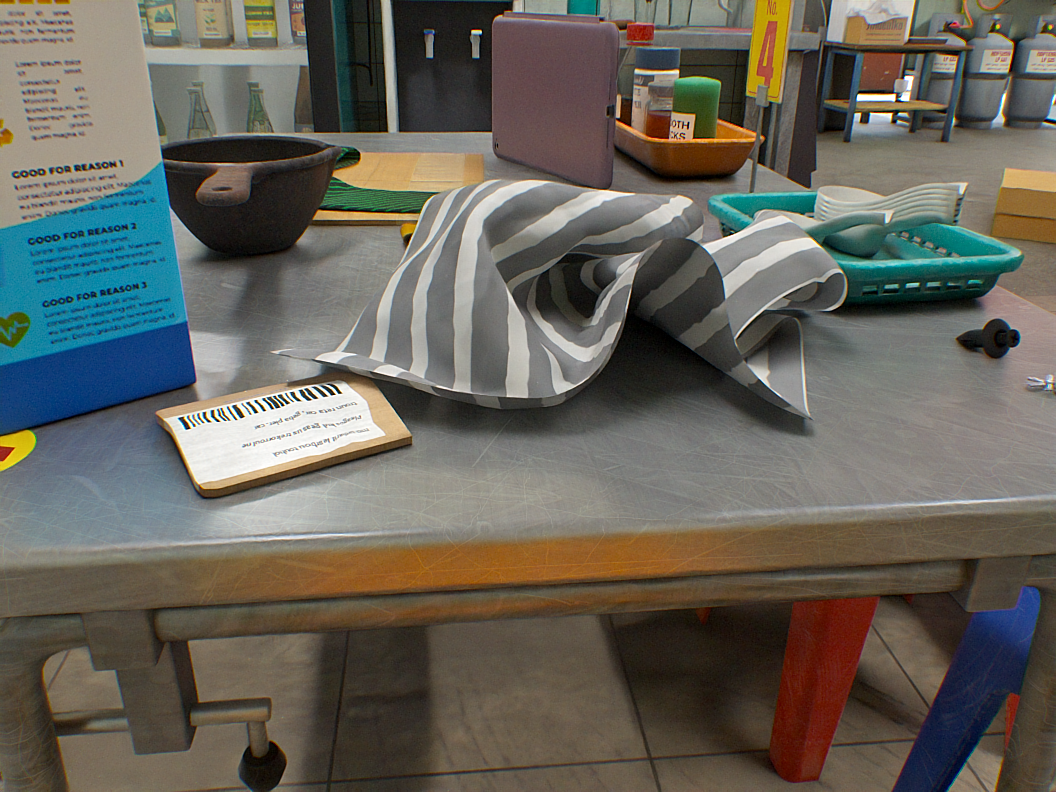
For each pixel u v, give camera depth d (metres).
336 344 0.443
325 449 0.328
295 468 0.319
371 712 1.174
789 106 2.187
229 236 0.563
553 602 0.355
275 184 0.547
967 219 3.835
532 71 0.832
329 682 1.224
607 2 2.359
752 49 0.724
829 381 0.409
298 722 1.157
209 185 0.454
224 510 0.300
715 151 0.824
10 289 0.329
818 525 0.305
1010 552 0.321
